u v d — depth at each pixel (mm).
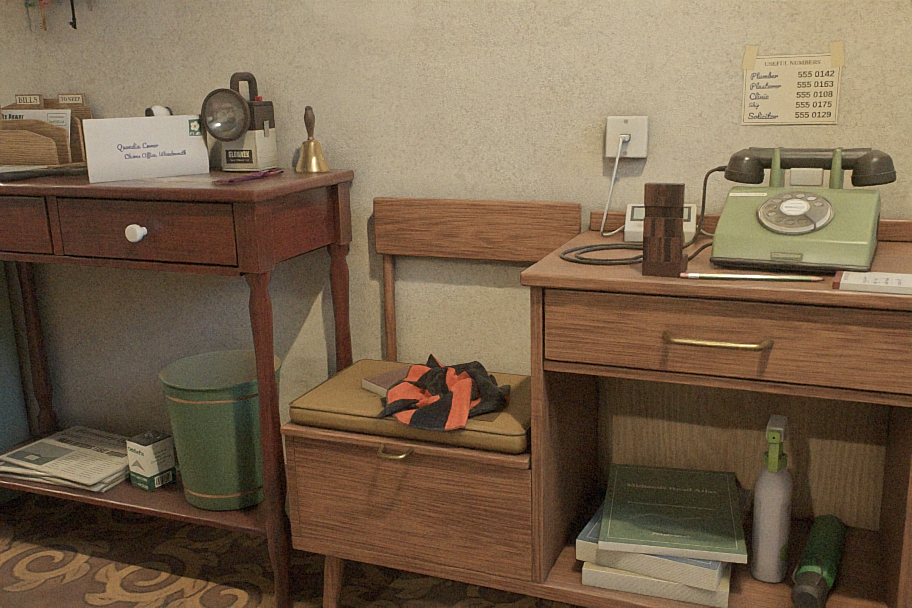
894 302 1066
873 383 1107
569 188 1570
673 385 1562
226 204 1464
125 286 2014
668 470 1556
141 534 1988
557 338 1252
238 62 1765
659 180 1508
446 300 1715
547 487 1342
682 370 1195
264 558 1871
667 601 1306
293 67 1721
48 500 2167
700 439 1567
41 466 1868
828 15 1356
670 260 1178
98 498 1787
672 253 1175
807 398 1481
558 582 1361
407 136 1665
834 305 1094
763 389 1165
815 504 1518
